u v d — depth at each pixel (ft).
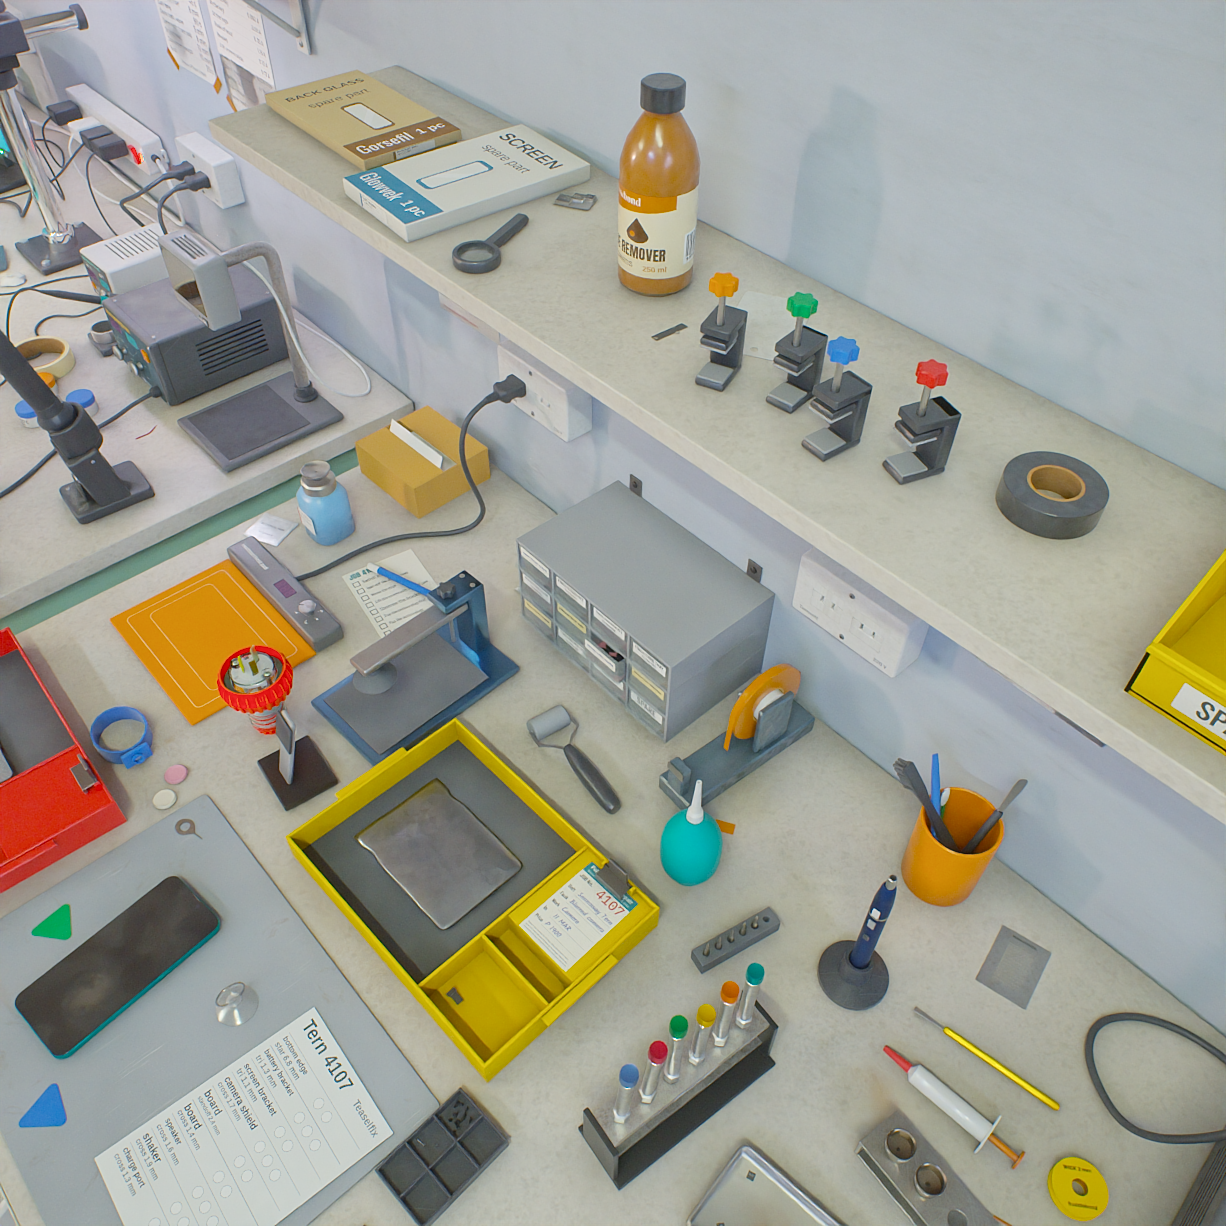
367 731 3.569
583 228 2.887
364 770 3.515
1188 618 1.799
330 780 3.448
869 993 2.987
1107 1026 2.964
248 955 3.063
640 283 2.612
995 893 3.238
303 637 3.881
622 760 3.555
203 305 4.112
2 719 3.622
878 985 3.004
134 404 4.768
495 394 3.827
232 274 4.998
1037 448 2.256
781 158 2.619
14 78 5.140
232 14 4.395
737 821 3.400
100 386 4.958
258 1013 2.949
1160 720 1.764
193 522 4.447
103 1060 2.857
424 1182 2.663
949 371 2.446
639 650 3.418
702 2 2.565
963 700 3.097
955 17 2.116
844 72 2.367
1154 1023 2.955
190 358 4.755
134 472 4.453
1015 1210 2.646
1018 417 2.330
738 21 2.514
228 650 3.842
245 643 3.866
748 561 3.548
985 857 2.990
